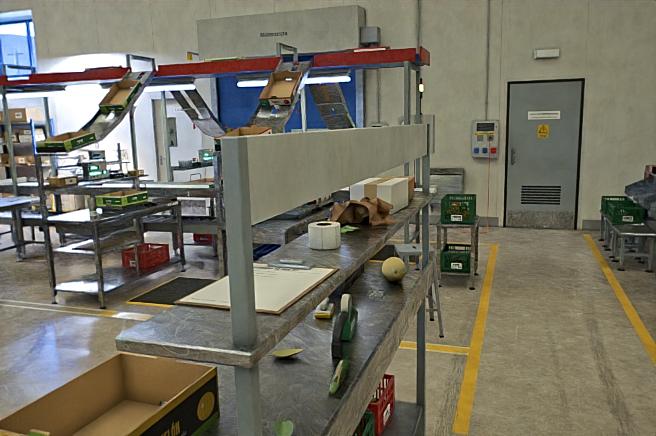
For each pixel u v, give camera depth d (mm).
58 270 6342
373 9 8236
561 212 7874
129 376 1489
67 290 5054
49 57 10268
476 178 8183
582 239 7239
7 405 3257
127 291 5460
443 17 7941
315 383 1584
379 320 2072
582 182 7732
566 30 7469
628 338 3999
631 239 6521
